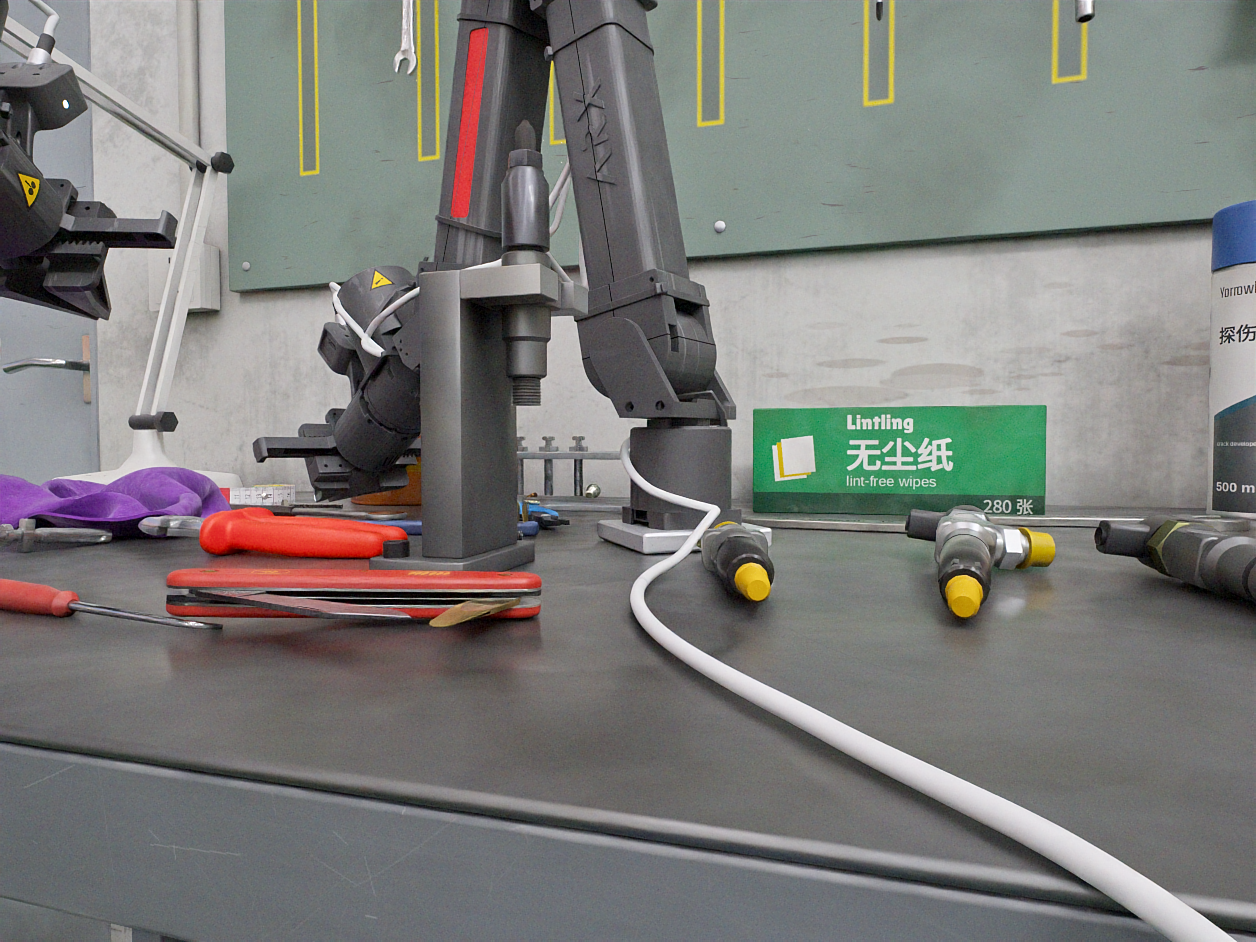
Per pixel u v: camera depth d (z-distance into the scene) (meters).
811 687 0.201
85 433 1.252
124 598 0.318
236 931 0.158
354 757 0.157
